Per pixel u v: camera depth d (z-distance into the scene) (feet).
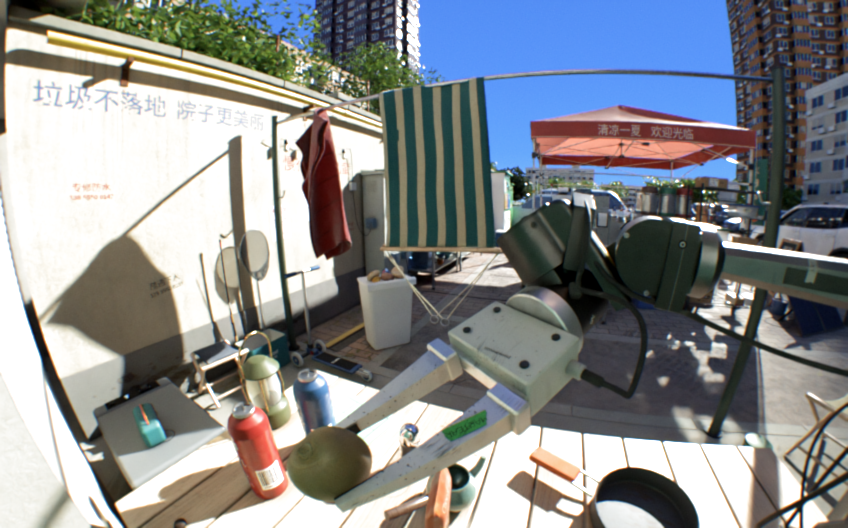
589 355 6.919
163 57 3.918
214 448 1.612
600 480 1.250
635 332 7.894
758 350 5.633
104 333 3.790
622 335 7.804
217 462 1.500
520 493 1.377
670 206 9.797
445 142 4.854
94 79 3.138
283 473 1.394
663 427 4.046
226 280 6.266
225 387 5.663
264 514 1.206
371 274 7.482
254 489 1.287
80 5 2.542
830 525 0.368
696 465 1.265
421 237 5.351
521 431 0.508
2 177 4.260
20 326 1.378
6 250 1.491
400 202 5.359
